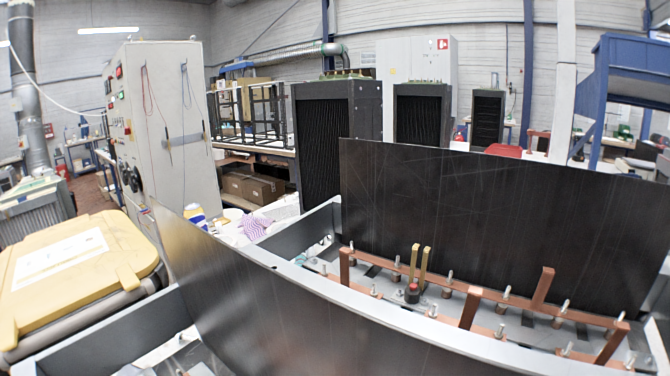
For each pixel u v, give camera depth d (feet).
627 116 9.548
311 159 2.749
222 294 0.392
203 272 0.414
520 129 13.538
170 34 24.064
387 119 15.043
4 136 12.990
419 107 3.632
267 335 0.340
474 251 0.832
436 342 0.176
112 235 1.959
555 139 3.548
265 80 23.093
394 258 1.037
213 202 5.333
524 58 12.224
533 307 0.614
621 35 2.301
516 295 0.762
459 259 0.872
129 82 3.554
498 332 0.549
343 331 0.233
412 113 3.704
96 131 18.167
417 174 0.886
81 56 17.357
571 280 0.644
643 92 2.884
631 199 0.494
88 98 18.866
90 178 16.120
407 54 13.198
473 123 5.983
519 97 13.119
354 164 1.026
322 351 0.267
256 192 9.124
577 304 0.640
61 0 14.184
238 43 25.440
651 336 0.977
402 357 0.198
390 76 14.148
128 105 3.766
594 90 2.907
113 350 0.473
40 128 5.731
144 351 0.543
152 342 0.564
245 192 9.656
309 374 0.308
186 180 4.760
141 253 1.769
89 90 18.779
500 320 0.655
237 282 0.337
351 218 1.110
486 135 5.898
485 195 0.766
